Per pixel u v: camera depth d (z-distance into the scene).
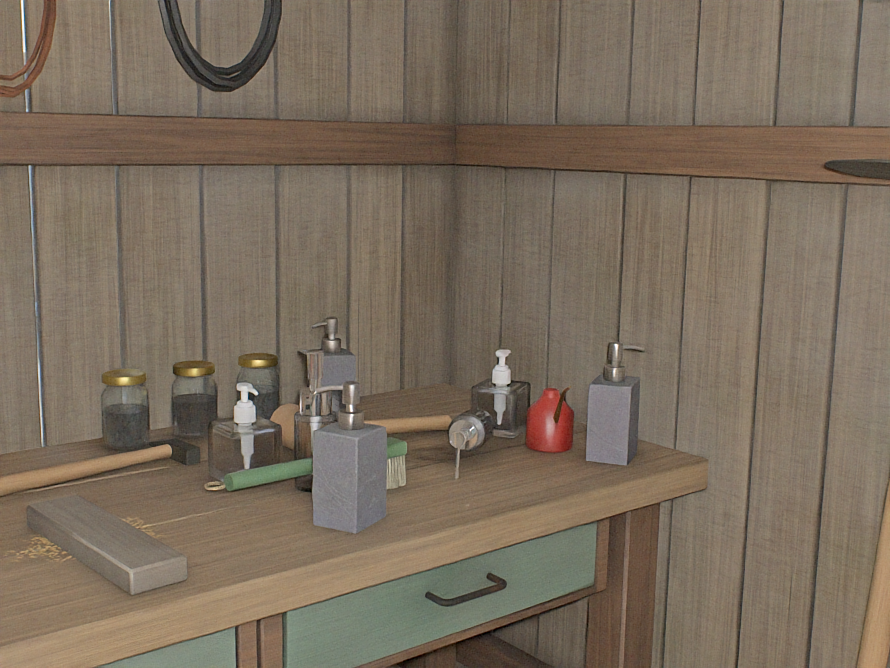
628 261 1.931
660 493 1.683
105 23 1.775
